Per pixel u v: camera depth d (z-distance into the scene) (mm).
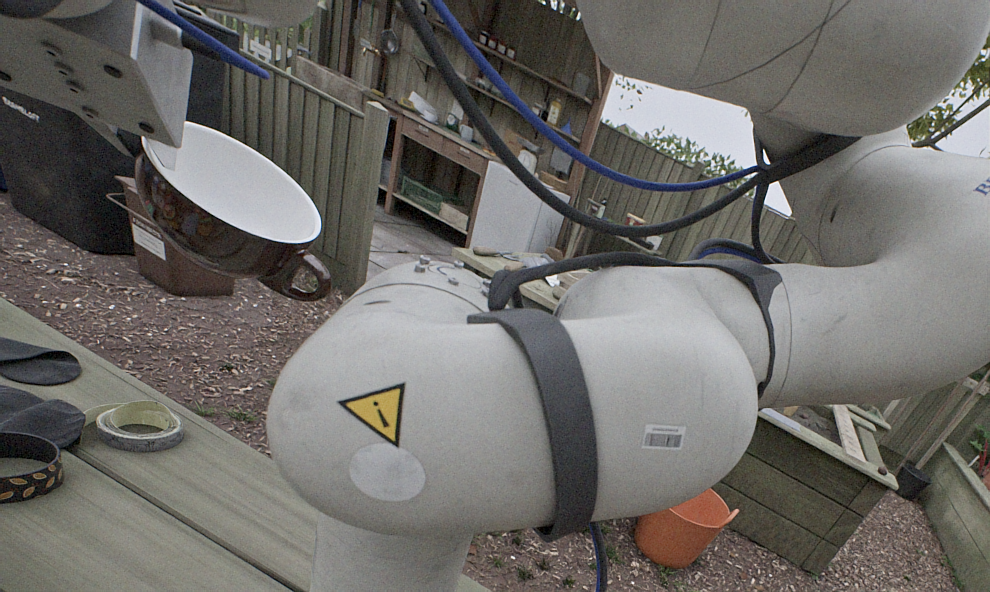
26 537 372
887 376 277
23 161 2067
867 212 291
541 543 1887
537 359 172
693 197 4614
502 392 181
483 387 179
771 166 314
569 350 178
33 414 439
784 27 190
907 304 257
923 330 259
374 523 204
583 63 4359
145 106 265
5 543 363
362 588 309
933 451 4597
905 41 197
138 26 233
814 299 270
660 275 250
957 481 4055
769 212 4481
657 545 2028
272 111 2665
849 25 191
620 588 1873
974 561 3275
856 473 2297
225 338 2111
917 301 255
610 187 4776
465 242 5192
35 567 358
